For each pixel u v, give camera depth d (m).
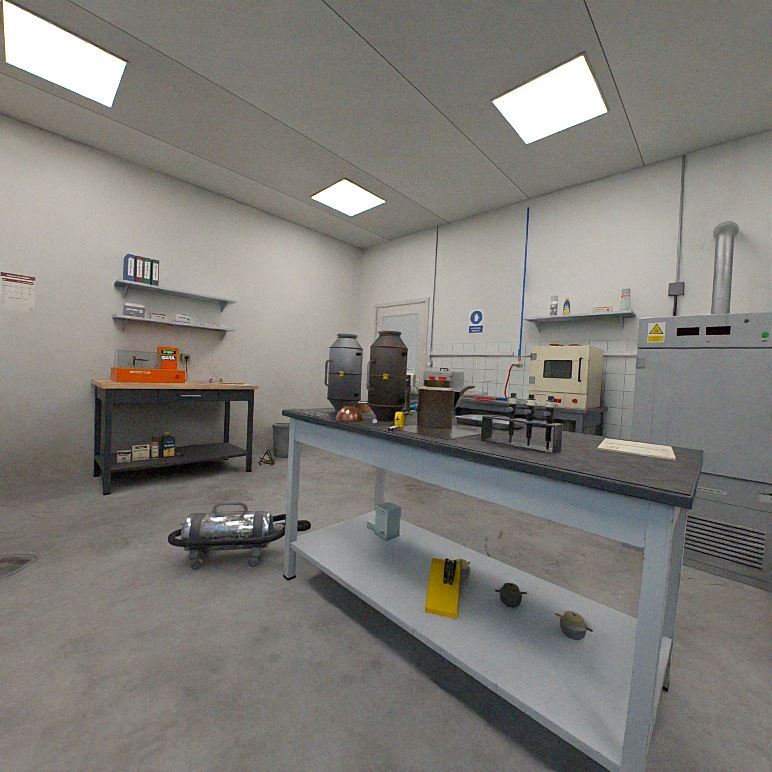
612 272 3.129
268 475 3.567
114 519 2.368
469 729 1.070
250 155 3.152
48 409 3.005
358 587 1.455
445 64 2.110
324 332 5.054
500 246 3.881
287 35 1.968
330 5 1.787
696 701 1.187
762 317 1.896
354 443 1.463
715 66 1.975
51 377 3.008
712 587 1.906
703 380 2.070
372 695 1.174
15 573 1.695
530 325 3.641
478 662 1.092
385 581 1.508
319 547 1.771
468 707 1.145
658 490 0.734
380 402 1.522
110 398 2.772
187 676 1.200
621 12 1.724
